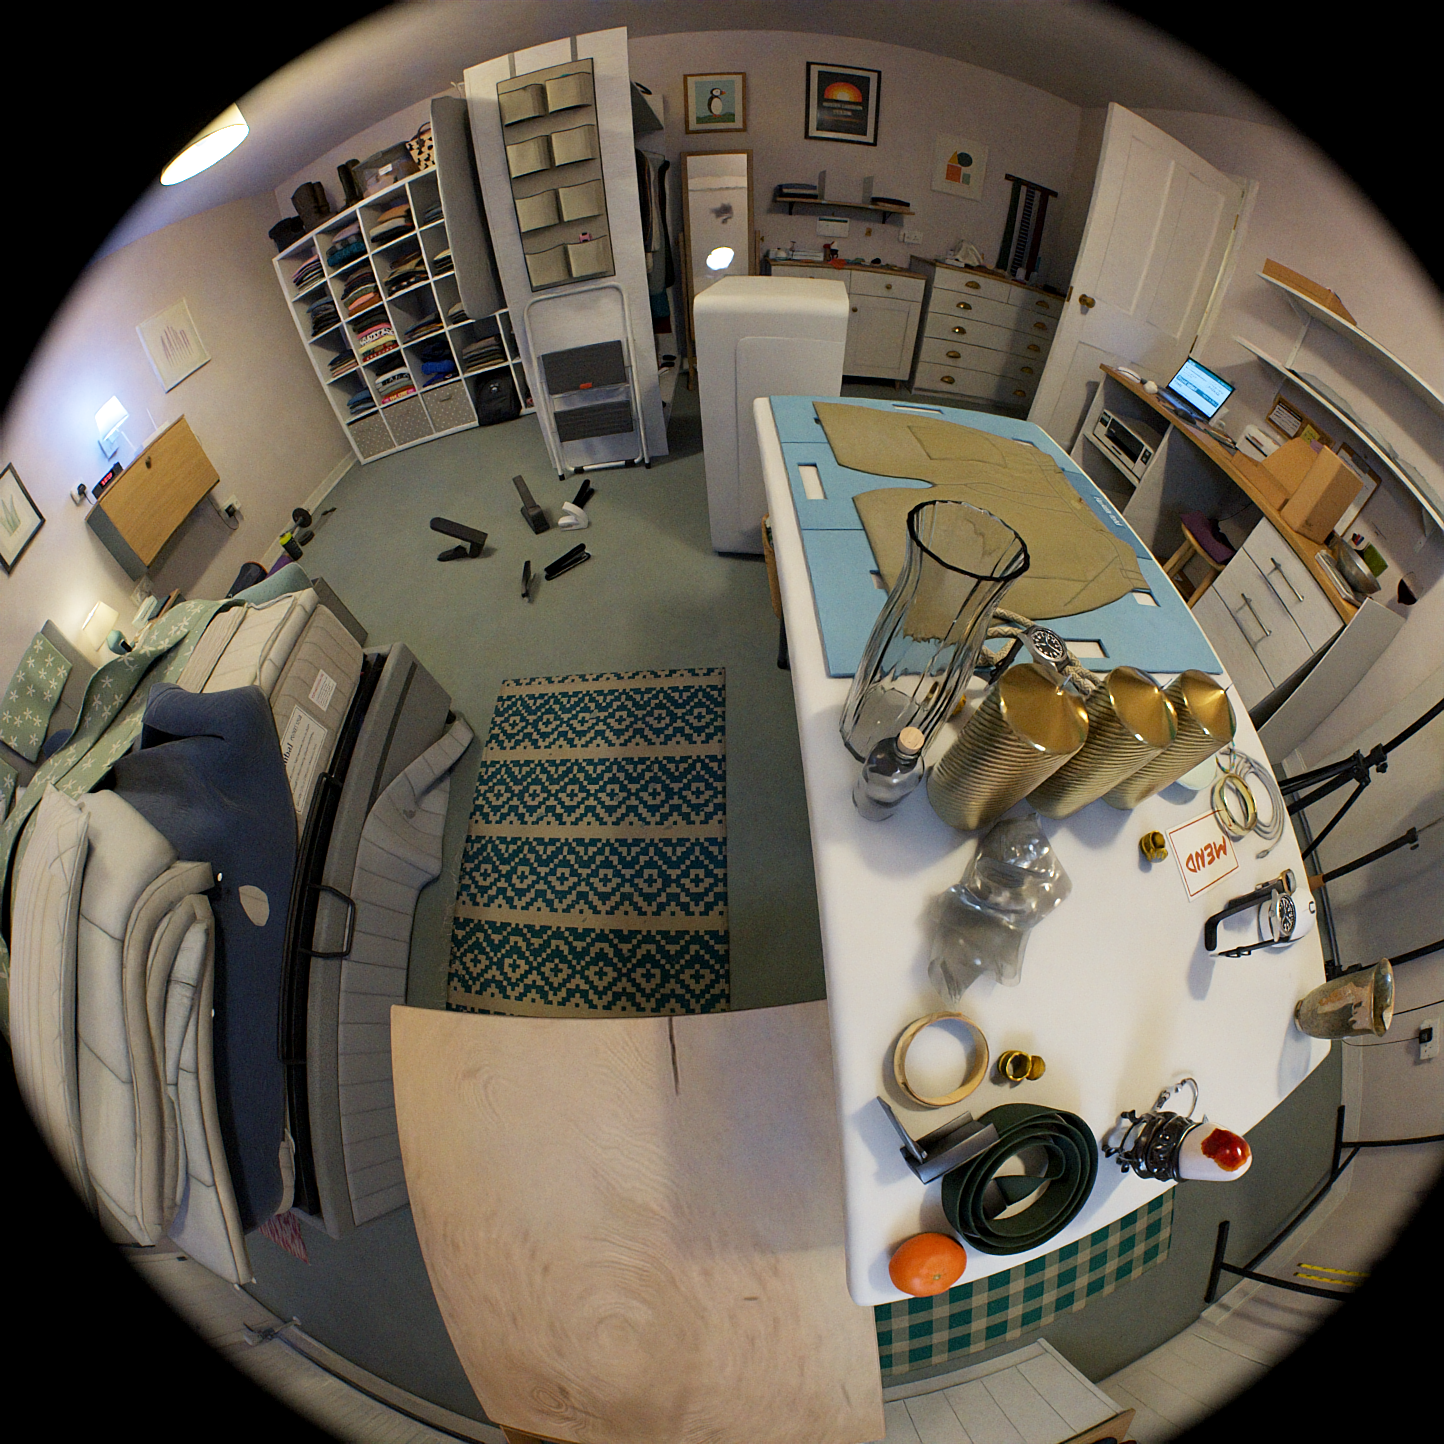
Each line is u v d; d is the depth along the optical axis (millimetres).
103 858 203
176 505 909
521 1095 533
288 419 1644
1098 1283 433
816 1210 456
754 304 820
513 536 1696
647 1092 551
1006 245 1657
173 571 1084
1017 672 251
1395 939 460
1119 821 343
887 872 331
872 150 1246
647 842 1091
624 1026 599
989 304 1826
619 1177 479
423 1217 387
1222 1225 390
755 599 1475
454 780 1165
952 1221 186
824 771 371
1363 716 748
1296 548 693
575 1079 554
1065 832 341
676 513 1721
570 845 1083
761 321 854
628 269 1181
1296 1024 212
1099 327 1191
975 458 600
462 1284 324
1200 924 289
